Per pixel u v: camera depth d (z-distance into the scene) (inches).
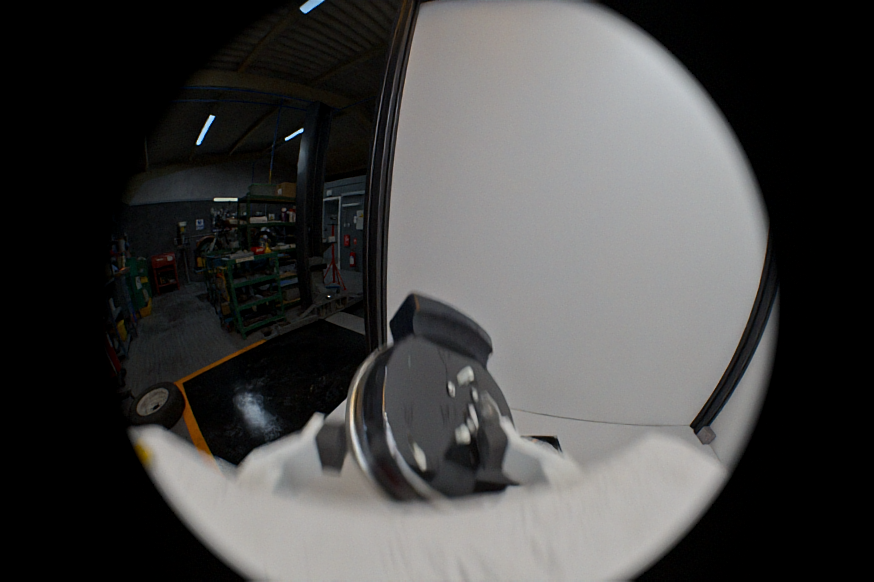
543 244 12.49
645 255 9.92
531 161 11.05
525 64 8.34
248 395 39.55
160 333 45.35
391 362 3.22
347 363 63.32
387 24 37.20
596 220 10.72
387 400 2.67
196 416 25.87
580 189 10.51
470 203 13.31
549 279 12.99
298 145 166.48
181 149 62.44
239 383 42.12
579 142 9.44
